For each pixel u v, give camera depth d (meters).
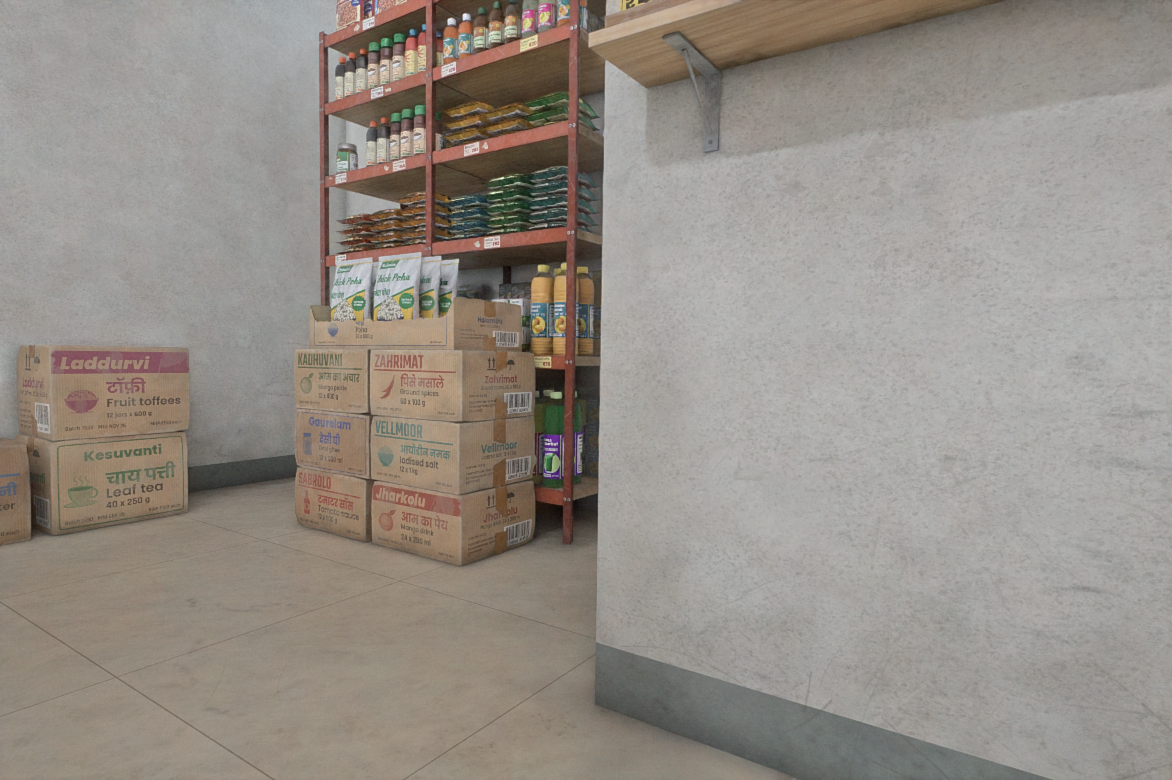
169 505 2.206
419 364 1.780
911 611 0.785
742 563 0.901
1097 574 0.685
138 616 1.367
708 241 0.912
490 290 2.626
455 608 1.436
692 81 0.850
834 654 0.837
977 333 0.737
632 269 0.980
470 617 1.388
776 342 0.864
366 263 2.002
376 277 2.064
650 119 0.955
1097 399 0.680
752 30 0.783
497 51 2.034
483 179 2.437
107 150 2.310
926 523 0.773
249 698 1.048
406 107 2.463
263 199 2.778
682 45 0.814
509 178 2.064
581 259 2.345
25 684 1.082
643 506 0.984
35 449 1.995
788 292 0.853
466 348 1.761
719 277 0.905
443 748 0.923
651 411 0.971
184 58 2.502
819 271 0.830
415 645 1.249
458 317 1.731
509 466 1.867
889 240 0.784
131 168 2.373
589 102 2.335
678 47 0.820
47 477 1.948
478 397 1.749
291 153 2.872
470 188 2.566
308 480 2.076
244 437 2.755
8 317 2.107
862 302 0.803
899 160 0.775
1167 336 0.648
